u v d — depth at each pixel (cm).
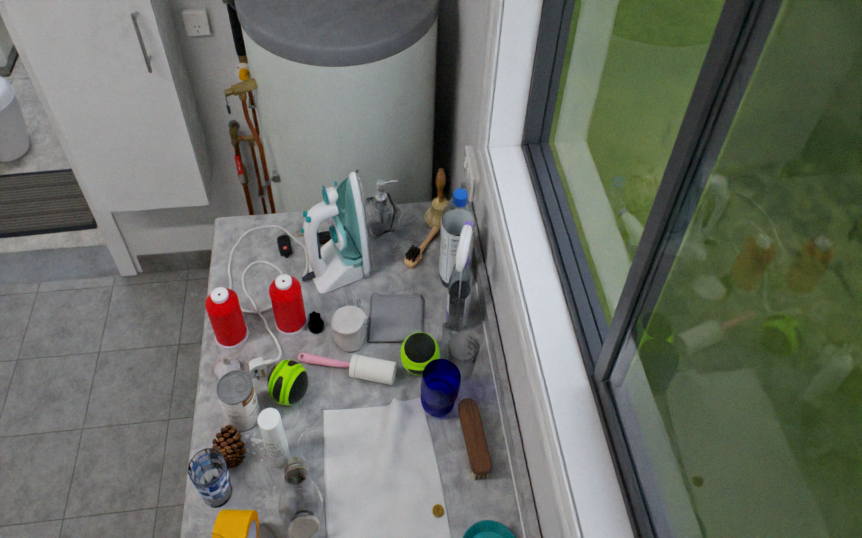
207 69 224.9
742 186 76.1
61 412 249.0
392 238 180.2
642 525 99.8
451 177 219.2
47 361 261.6
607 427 111.3
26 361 261.5
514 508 137.4
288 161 189.3
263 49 166.4
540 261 134.1
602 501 105.4
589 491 106.3
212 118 238.5
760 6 66.9
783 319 63.8
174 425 246.5
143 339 268.3
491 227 148.5
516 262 134.1
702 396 80.4
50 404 250.8
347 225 159.2
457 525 135.1
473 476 141.2
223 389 140.1
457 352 159.2
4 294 280.1
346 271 167.2
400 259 175.9
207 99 232.9
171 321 273.6
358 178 154.8
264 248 177.3
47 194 313.4
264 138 195.8
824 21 55.7
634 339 105.8
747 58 70.7
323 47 158.6
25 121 344.5
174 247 280.5
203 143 240.2
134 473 235.6
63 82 202.1
